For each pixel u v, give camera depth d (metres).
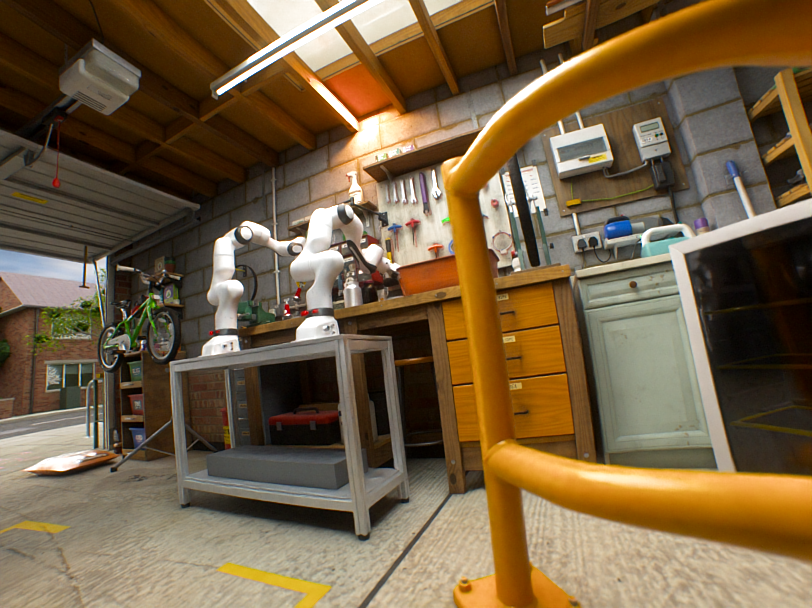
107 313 3.516
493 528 0.739
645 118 1.823
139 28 1.709
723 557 0.819
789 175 1.562
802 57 0.493
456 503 1.403
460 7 1.898
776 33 0.449
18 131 1.982
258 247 2.939
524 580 0.700
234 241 1.896
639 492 0.432
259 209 2.984
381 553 1.063
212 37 1.808
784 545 0.357
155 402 2.845
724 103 1.608
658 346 1.388
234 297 1.769
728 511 0.375
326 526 1.307
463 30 1.970
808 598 0.715
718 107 1.614
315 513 1.449
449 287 1.590
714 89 1.629
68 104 1.841
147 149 2.501
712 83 1.635
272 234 2.887
